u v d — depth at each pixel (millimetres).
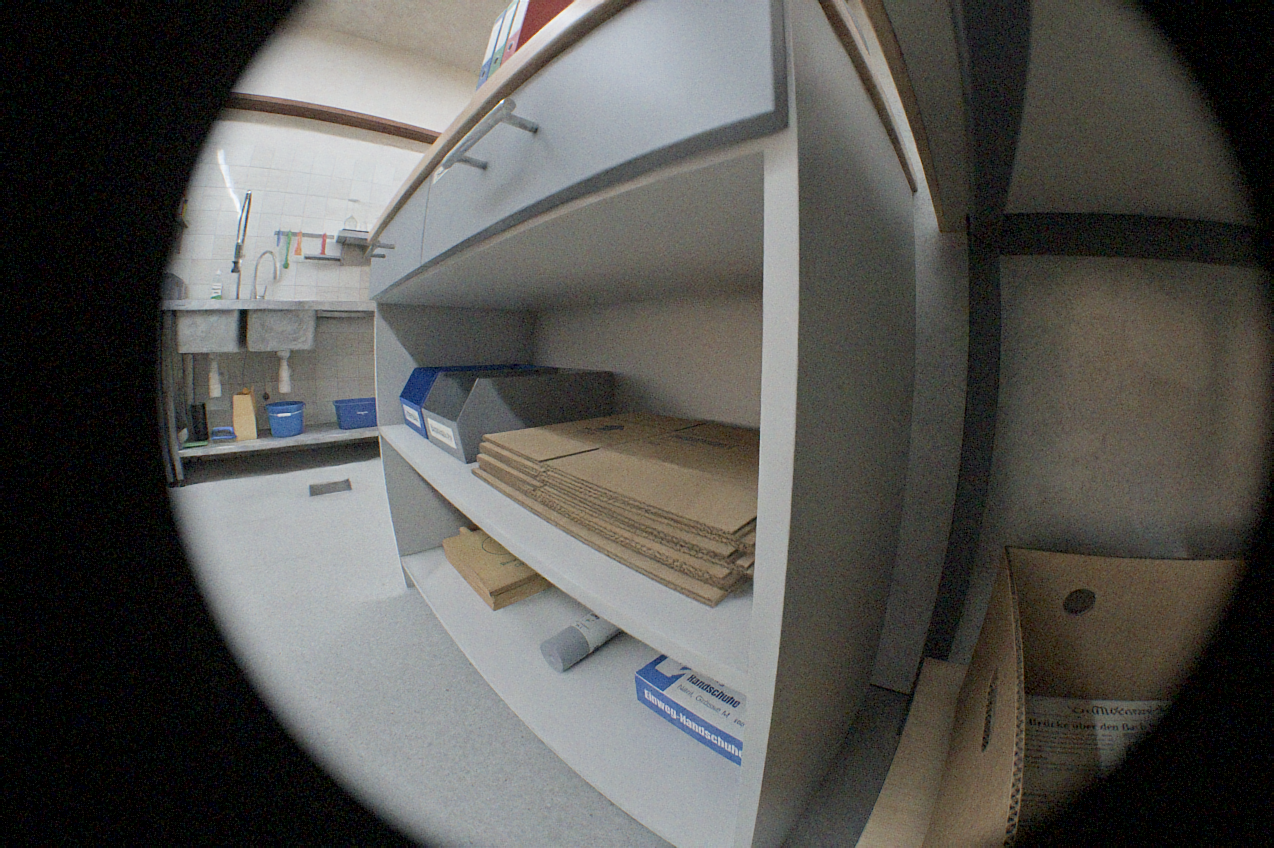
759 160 201
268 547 748
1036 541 472
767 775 206
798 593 207
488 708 511
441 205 413
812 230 193
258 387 1482
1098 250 346
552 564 326
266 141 1286
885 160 372
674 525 329
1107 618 281
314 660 454
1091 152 228
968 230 434
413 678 525
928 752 297
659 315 857
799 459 191
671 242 384
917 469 581
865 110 305
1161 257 305
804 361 189
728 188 244
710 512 325
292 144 1447
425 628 680
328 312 1854
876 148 335
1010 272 491
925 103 228
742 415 748
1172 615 230
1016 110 151
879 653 609
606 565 334
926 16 146
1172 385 355
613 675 559
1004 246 414
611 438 580
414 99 2084
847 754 464
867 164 300
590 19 231
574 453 493
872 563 403
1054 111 195
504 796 341
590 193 267
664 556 315
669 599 288
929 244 557
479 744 426
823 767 395
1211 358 313
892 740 478
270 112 1240
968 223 433
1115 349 408
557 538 377
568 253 421
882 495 405
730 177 226
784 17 173
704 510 329
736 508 335
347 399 1856
